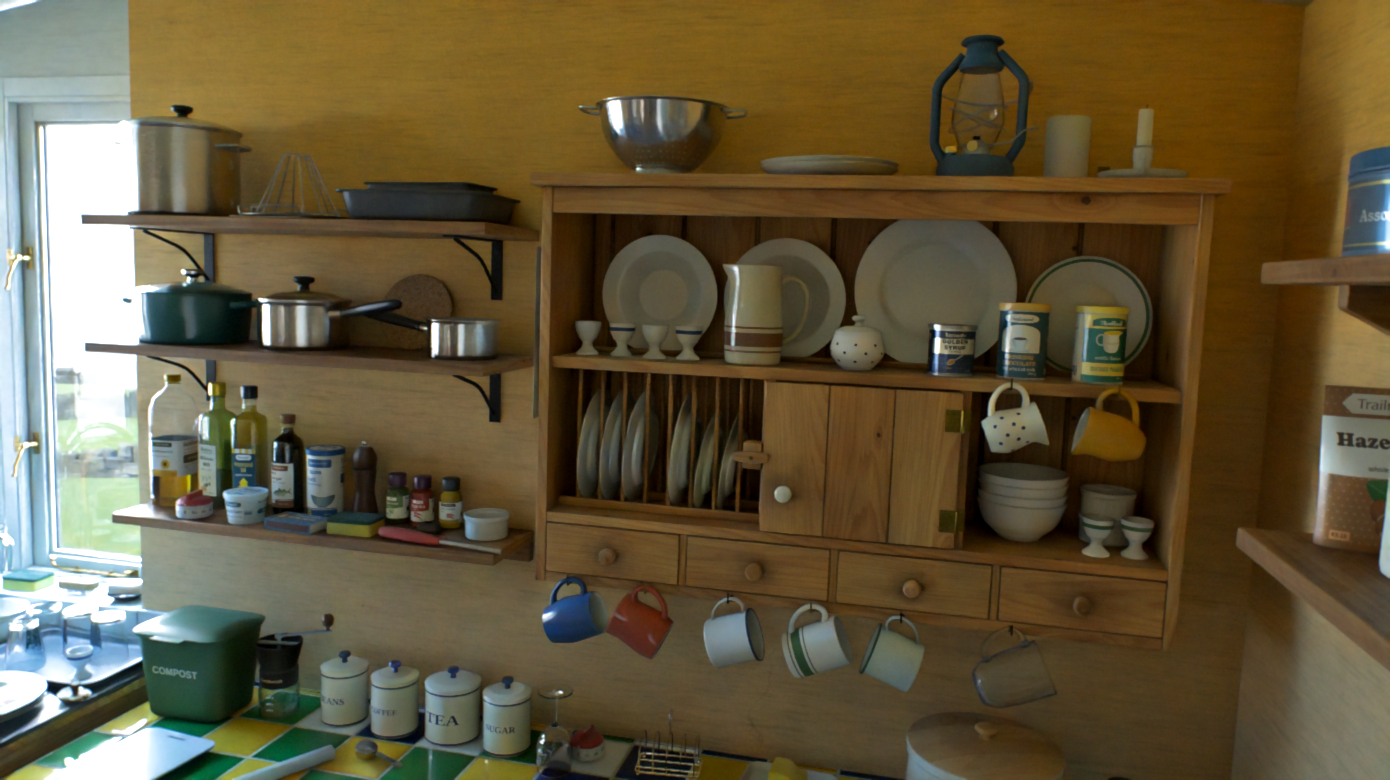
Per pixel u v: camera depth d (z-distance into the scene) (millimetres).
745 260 1763
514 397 1951
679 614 1910
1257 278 1613
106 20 2245
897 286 1727
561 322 1724
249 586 2143
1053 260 1673
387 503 1969
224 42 2034
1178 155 1624
